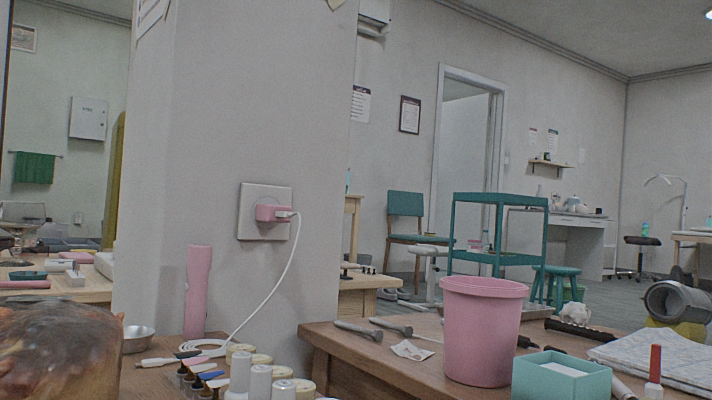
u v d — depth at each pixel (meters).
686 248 6.201
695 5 4.578
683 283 2.658
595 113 6.460
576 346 0.748
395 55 4.434
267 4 0.747
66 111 5.663
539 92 5.725
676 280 2.668
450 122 5.903
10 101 5.354
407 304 3.353
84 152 5.782
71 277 0.946
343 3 0.828
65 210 5.687
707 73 6.138
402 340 0.711
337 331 0.737
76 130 5.595
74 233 5.747
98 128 5.725
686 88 6.316
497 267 2.542
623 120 6.899
